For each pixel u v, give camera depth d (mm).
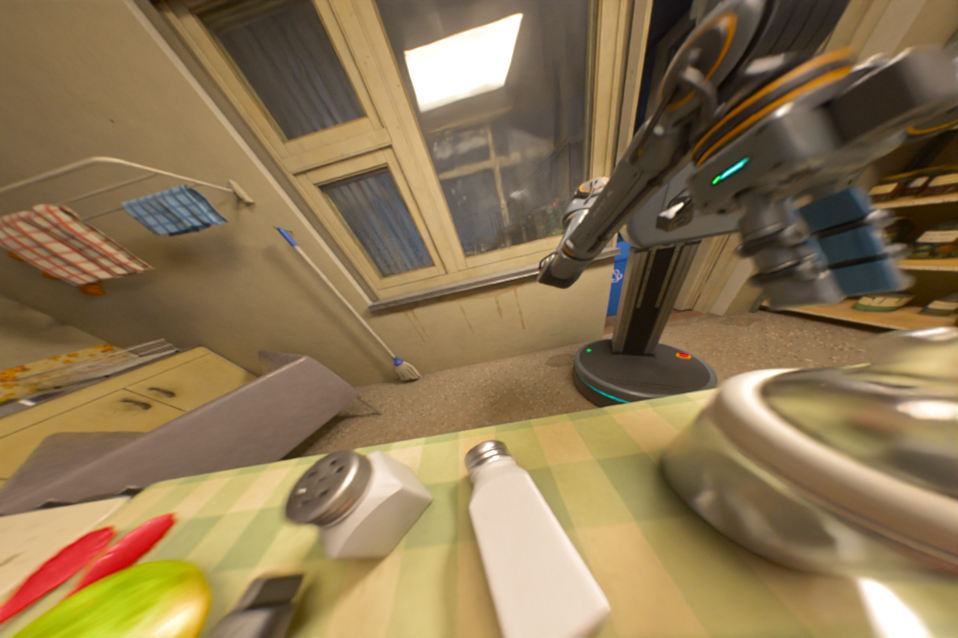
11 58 549
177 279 966
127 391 935
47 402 767
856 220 127
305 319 1166
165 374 1056
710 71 126
